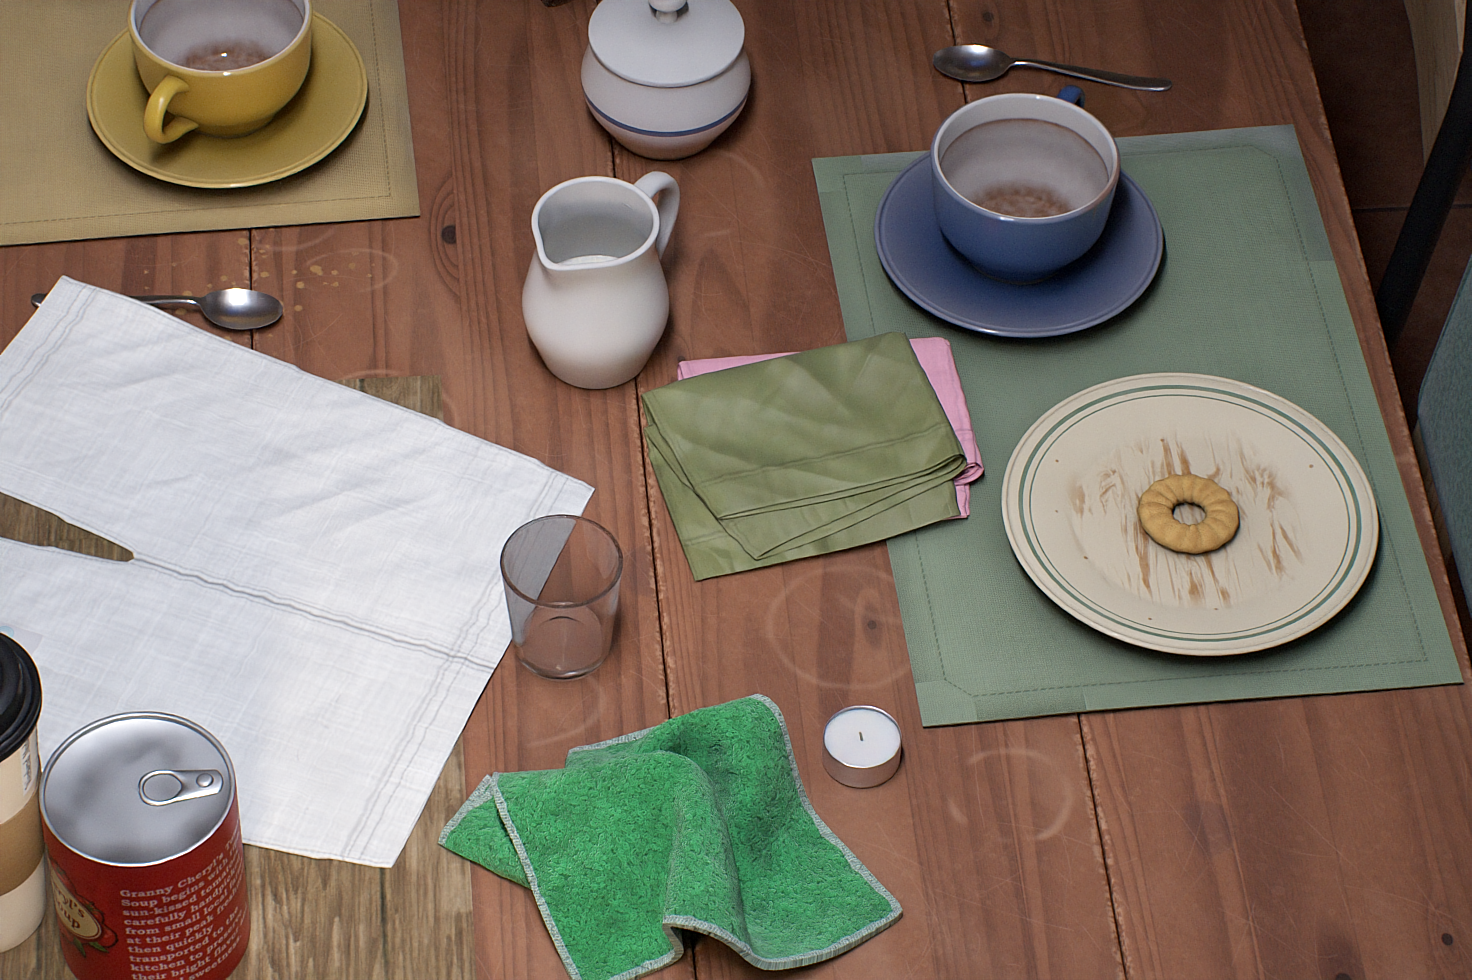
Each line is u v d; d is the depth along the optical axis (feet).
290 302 7.398
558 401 7.252
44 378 7.255
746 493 7.050
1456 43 7.726
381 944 6.486
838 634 6.917
